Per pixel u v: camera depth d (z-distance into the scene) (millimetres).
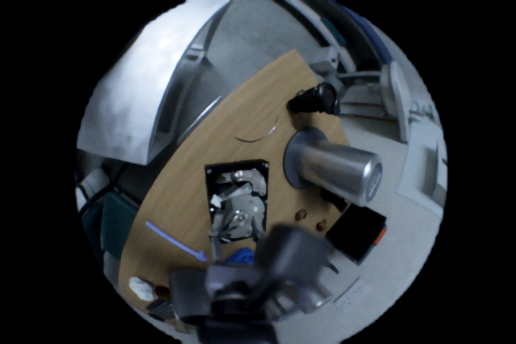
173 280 225
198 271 269
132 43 99
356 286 354
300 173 295
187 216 239
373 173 170
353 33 813
